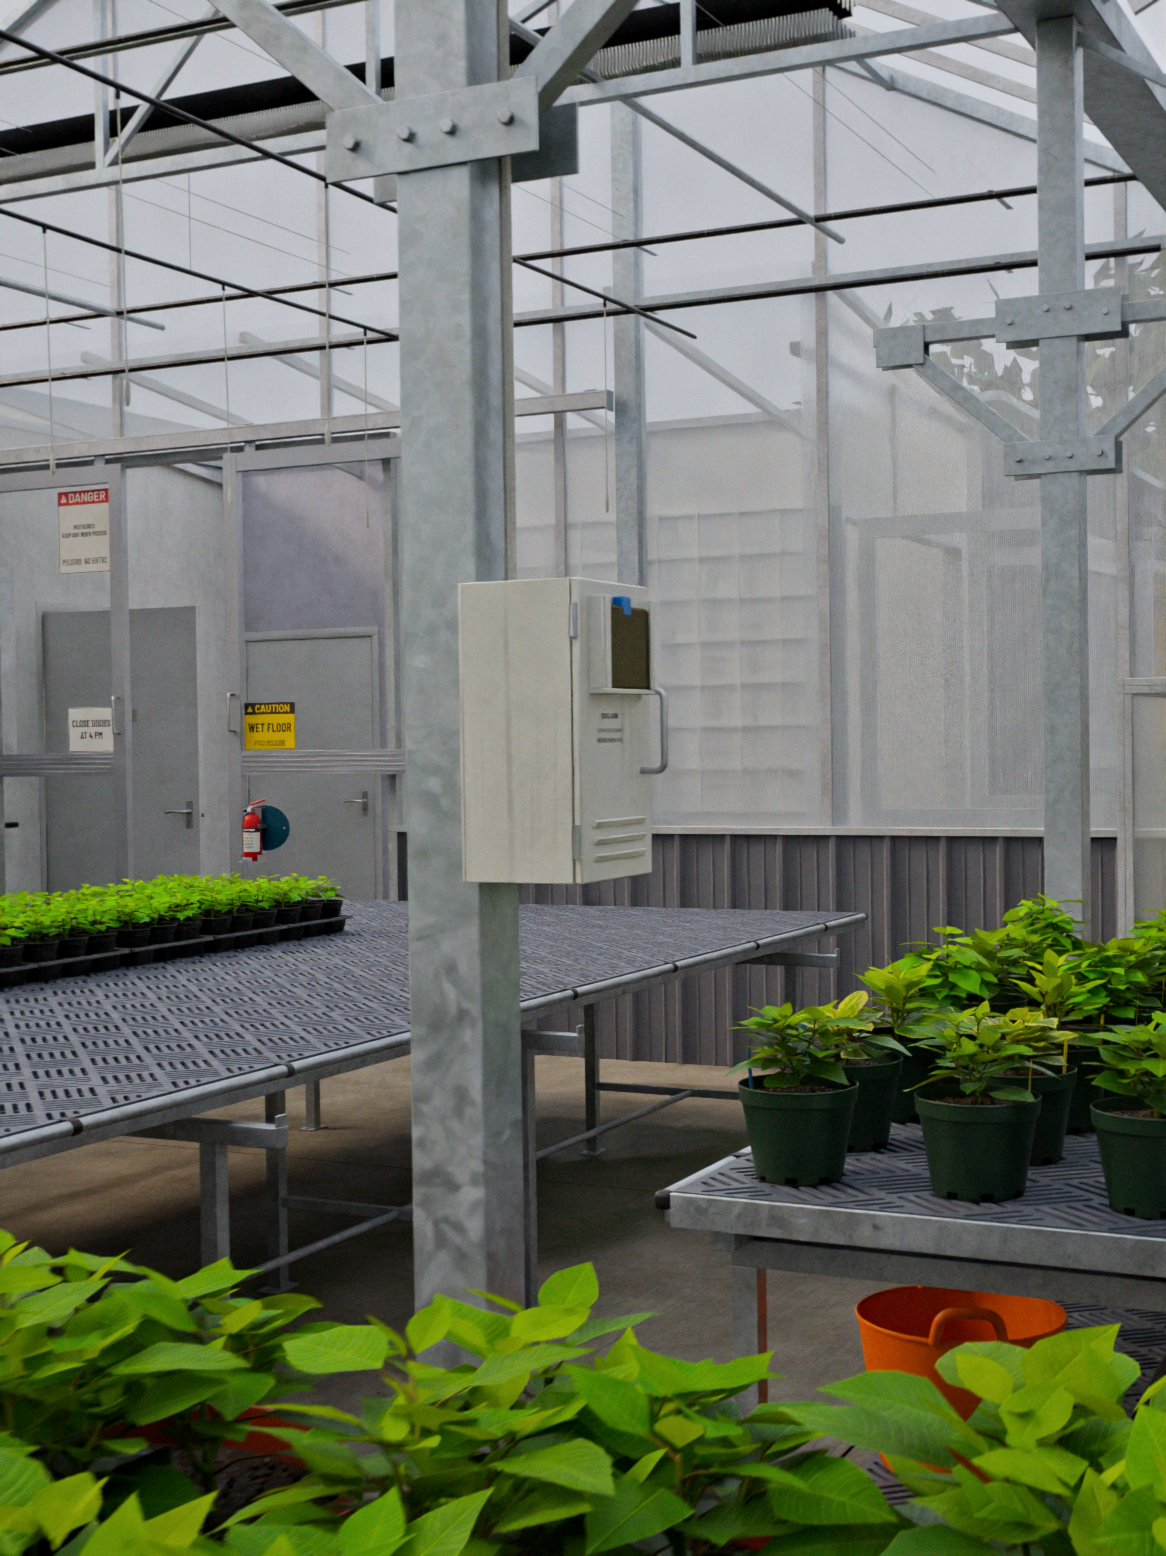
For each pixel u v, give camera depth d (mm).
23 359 10075
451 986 2514
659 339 8553
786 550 8325
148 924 5773
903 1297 3283
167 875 10845
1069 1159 2872
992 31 5584
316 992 4936
